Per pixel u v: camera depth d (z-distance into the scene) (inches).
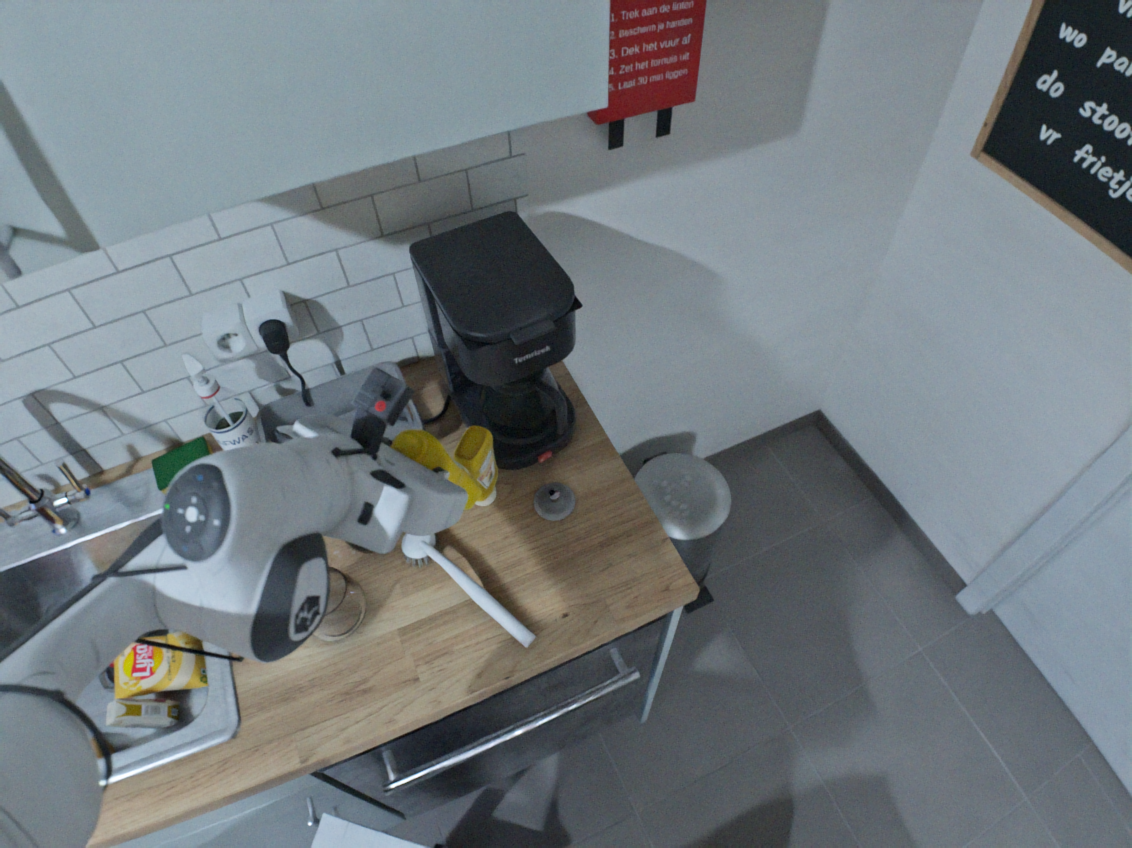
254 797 34.65
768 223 54.93
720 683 67.36
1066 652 61.62
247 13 17.87
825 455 85.01
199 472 18.19
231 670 34.38
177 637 40.73
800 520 79.14
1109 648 56.30
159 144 19.34
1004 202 51.45
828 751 62.57
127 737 38.04
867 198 58.22
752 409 78.21
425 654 35.04
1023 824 56.60
